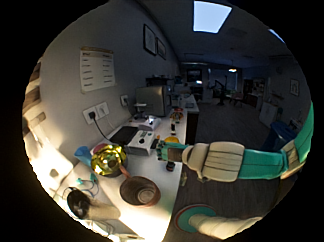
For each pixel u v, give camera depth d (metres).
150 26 0.633
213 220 0.109
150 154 0.320
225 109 3.003
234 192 0.491
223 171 0.076
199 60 4.038
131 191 0.158
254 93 3.130
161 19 0.661
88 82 0.291
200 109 3.064
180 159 0.158
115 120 0.540
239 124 1.867
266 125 1.560
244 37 0.647
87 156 0.208
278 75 0.771
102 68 0.346
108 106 0.467
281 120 0.961
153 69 1.074
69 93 0.201
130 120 0.621
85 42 0.141
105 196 0.133
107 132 0.469
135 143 0.312
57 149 0.137
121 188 0.125
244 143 1.210
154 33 0.781
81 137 0.284
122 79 0.550
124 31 0.337
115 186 0.181
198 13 0.364
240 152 0.082
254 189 0.382
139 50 0.647
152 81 1.098
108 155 0.280
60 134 0.168
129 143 0.314
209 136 1.569
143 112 0.508
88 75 0.275
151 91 0.602
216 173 0.080
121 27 0.278
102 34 0.197
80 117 0.282
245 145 1.157
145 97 0.639
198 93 4.024
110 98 0.475
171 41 1.794
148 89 0.599
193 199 0.557
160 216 0.101
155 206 0.133
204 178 0.141
